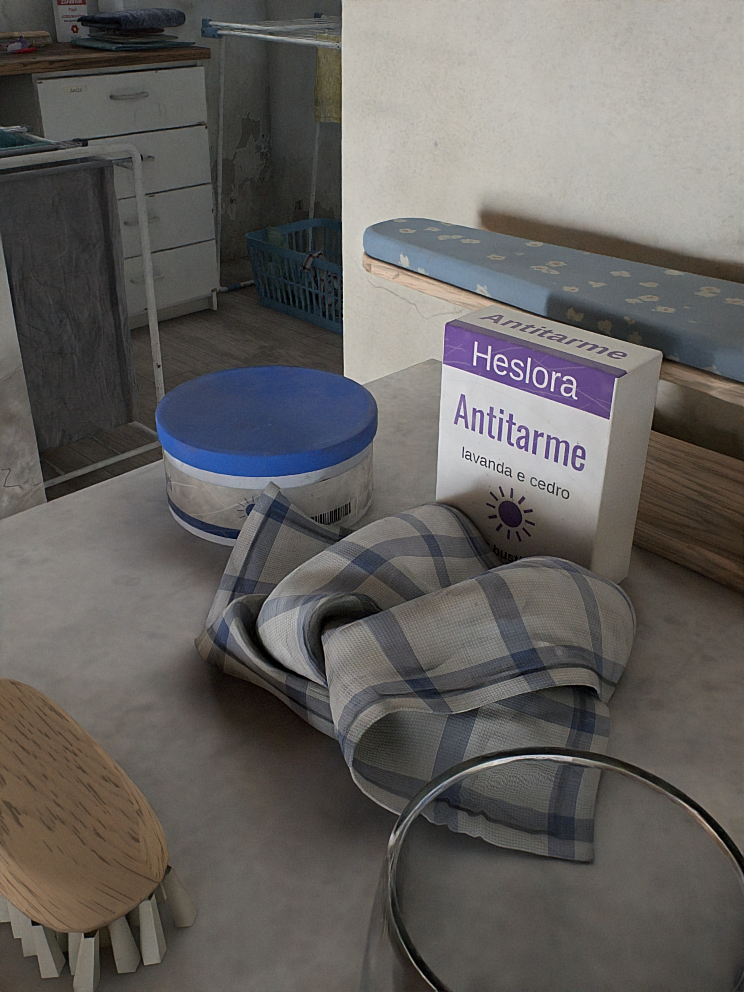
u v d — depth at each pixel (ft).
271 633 1.282
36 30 10.590
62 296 6.736
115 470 8.170
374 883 1.102
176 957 1.019
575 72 2.020
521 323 1.541
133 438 8.689
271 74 12.830
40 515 1.784
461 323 1.538
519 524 1.582
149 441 8.642
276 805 1.198
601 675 1.275
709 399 2.053
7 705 1.178
